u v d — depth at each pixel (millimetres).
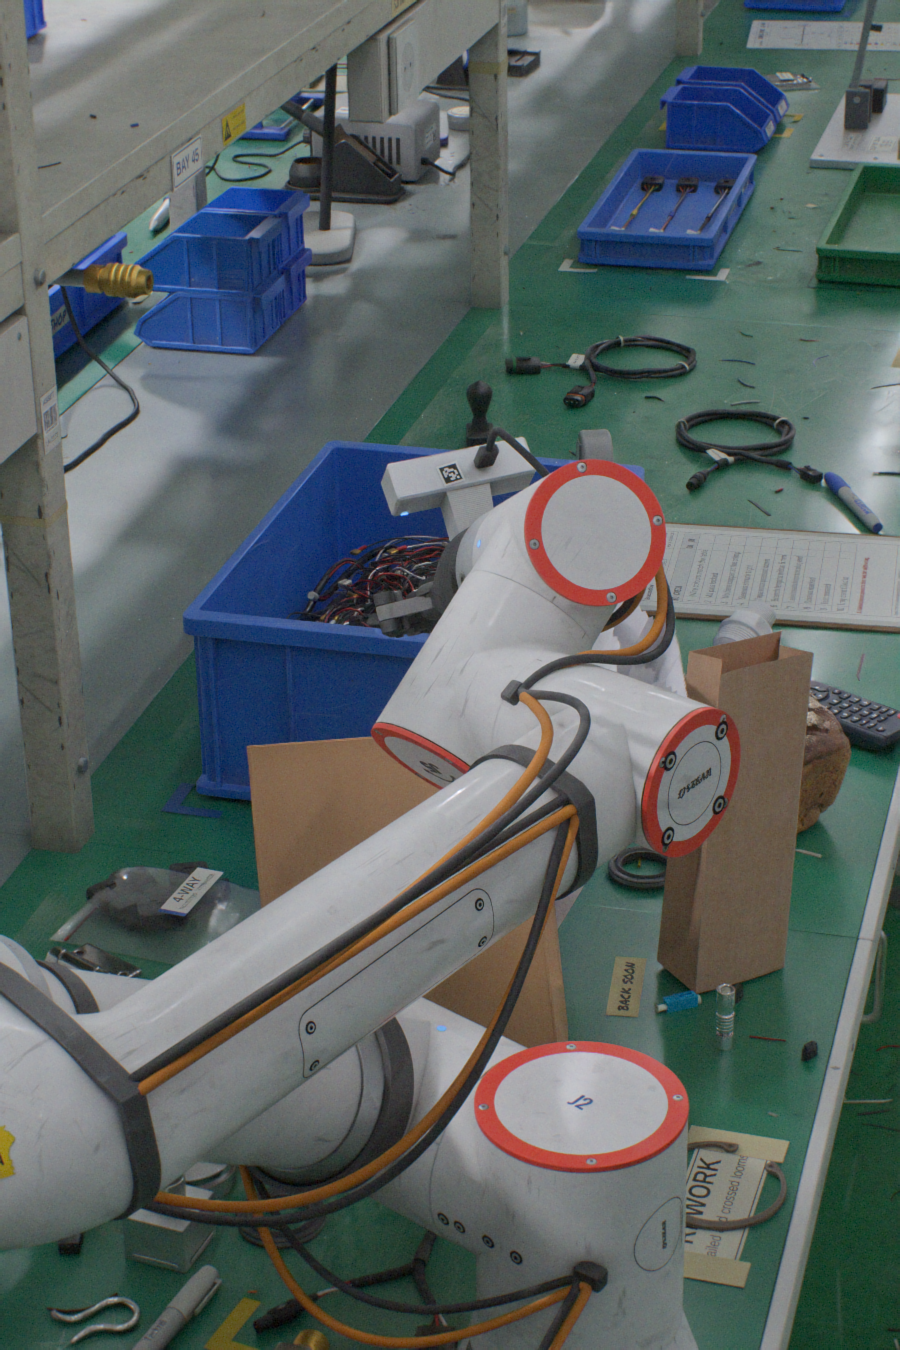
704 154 3759
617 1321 1415
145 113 2170
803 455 2839
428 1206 1446
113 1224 1668
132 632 2464
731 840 1849
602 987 1906
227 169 3910
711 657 1808
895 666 2372
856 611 2469
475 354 3150
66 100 2213
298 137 4070
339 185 3750
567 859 1259
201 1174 1677
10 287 1864
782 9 4837
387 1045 1435
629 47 4589
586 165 3906
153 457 2866
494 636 1384
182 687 2356
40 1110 1079
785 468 2795
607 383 3052
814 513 2694
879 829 2107
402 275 3436
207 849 2094
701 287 3369
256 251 3141
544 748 1215
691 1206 1675
